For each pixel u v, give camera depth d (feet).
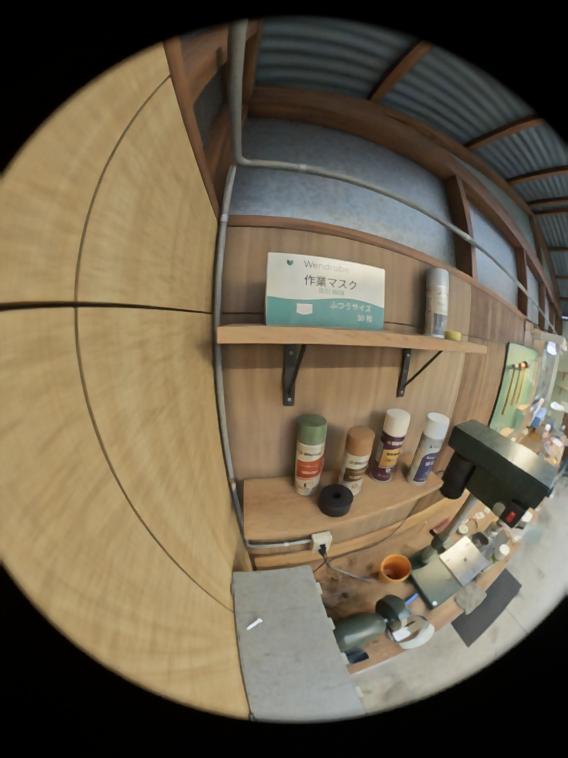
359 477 1.360
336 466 1.746
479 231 1.782
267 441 1.527
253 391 1.405
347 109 0.825
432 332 1.381
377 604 1.111
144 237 0.310
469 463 1.486
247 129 0.993
